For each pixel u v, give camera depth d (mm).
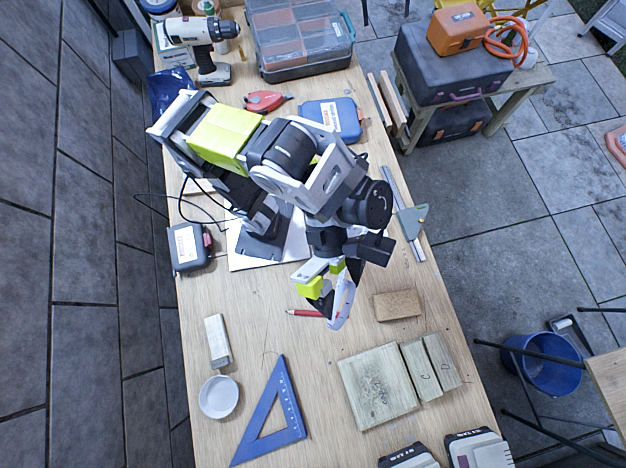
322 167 282
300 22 841
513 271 1575
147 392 879
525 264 1588
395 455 571
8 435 488
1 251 553
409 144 1659
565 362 918
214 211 745
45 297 622
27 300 581
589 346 1419
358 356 625
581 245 1627
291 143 278
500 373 1416
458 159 1790
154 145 1361
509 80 1403
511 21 1419
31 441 521
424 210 732
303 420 598
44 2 836
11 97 654
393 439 594
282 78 859
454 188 1727
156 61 899
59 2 905
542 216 1681
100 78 1040
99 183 897
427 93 1256
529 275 1569
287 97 845
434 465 518
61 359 622
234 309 671
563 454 1308
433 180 1742
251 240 703
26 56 724
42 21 810
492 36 1304
